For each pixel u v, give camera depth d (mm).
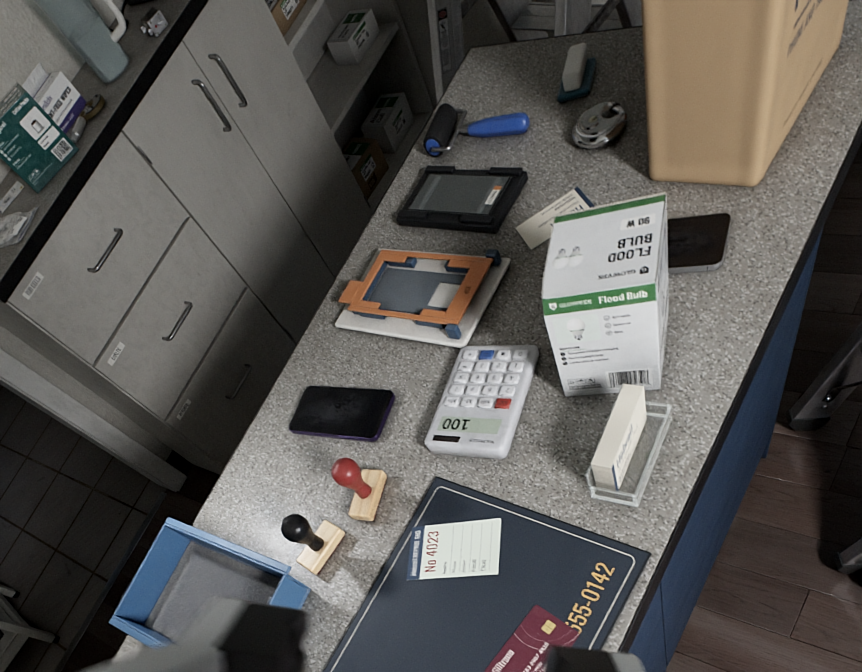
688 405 574
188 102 1534
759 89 543
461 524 625
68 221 1412
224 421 1960
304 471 744
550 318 529
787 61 546
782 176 616
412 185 846
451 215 776
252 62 1629
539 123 786
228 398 1923
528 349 655
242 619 87
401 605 621
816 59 605
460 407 659
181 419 1831
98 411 1926
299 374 807
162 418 1779
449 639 587
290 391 803
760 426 1119
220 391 1908
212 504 789
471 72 879
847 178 1607
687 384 581
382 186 2210
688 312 607
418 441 689
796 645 1291
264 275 1890
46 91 1406
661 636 1011
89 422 1900
